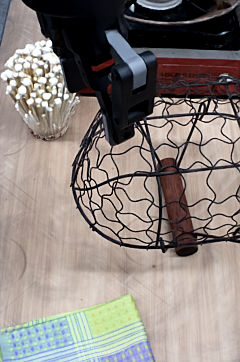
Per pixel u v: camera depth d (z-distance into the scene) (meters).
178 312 0.593
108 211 0.667
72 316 0.574
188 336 0.577
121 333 0.564
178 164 0.669
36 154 0.715
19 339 0.554
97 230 0.551
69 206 0.670
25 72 0.686
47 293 0.602
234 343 0.572
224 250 0.639
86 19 0.287
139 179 0.696
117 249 0.637
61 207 0.668
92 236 0.646
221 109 0.770
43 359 0.545
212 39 0.714
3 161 0.707
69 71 0.393
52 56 0.641
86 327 0.568
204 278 0.618
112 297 0.602
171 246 0.542
